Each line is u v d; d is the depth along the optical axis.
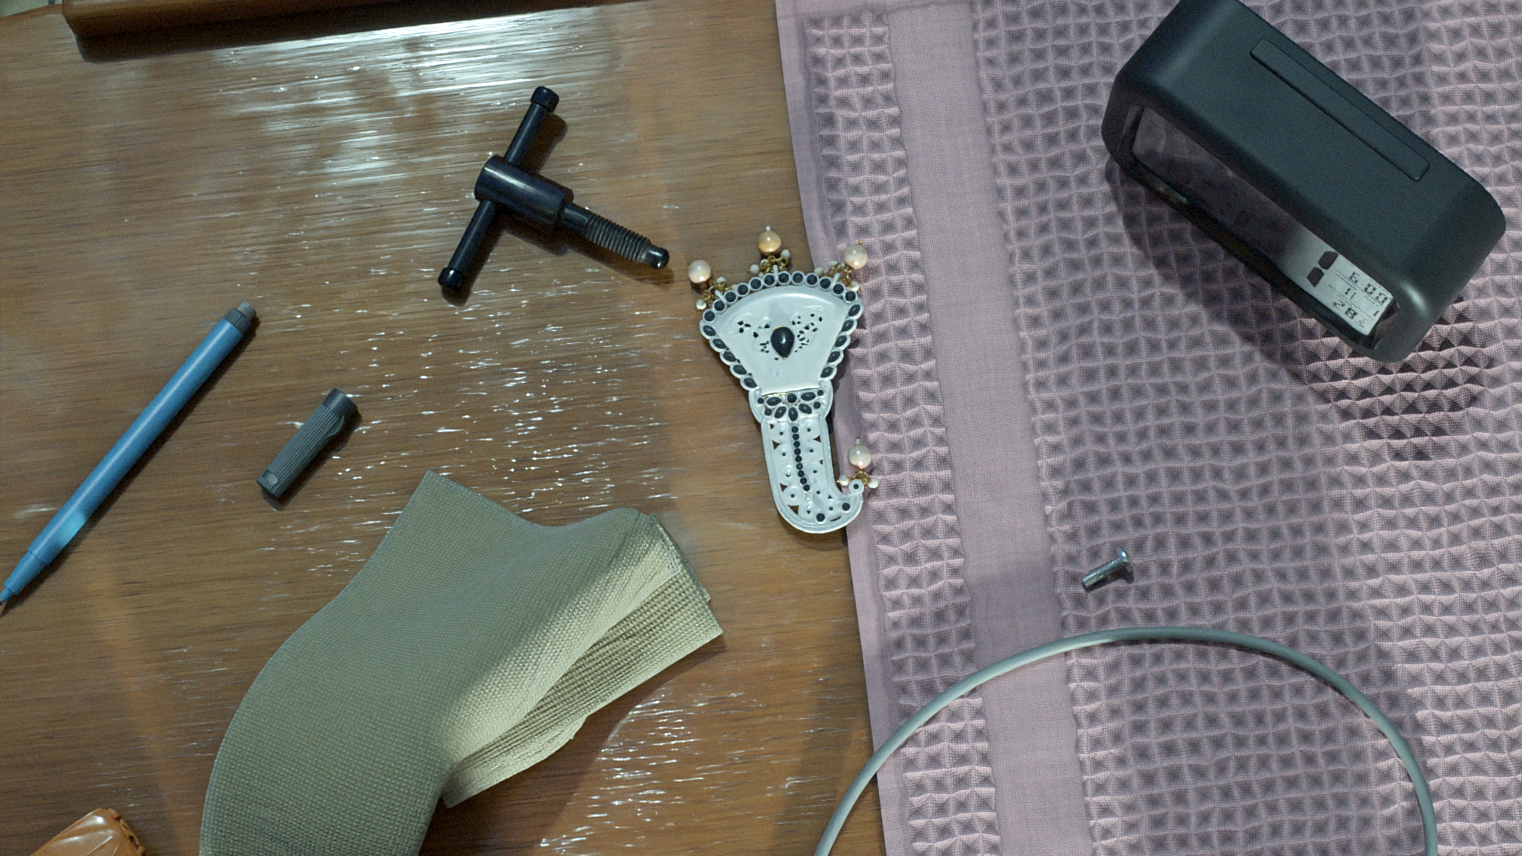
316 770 0.884
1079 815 0.938
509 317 0.990
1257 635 0.953
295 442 0.969
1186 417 0.973
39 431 0.982
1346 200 0.907
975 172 0.998
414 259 0.996
